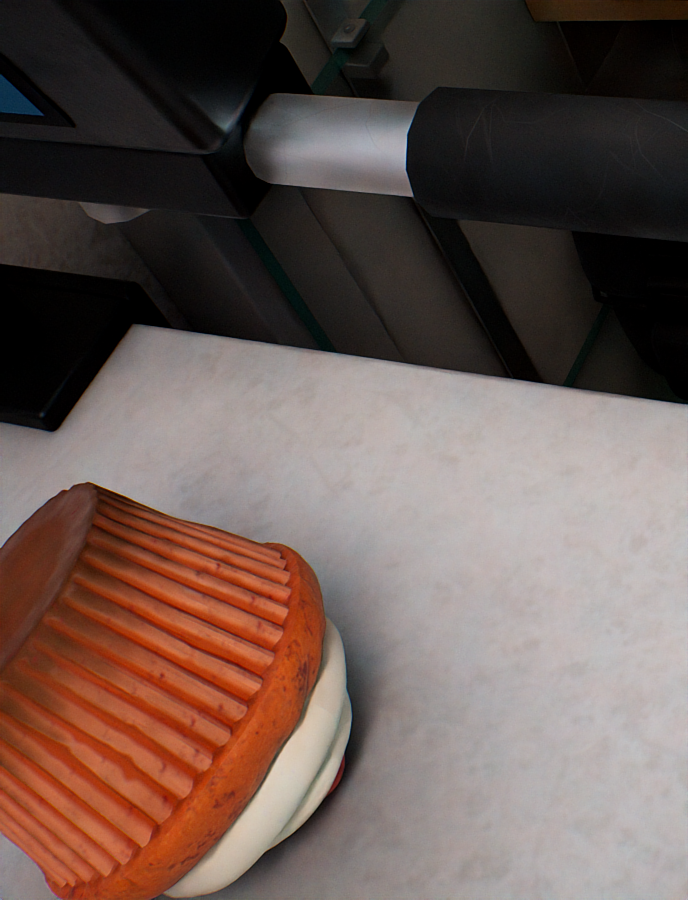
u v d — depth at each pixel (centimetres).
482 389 41.0
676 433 38.4
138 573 30.1
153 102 29.8
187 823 29.5
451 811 33.5
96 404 44.4
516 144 29.3
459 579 37.3
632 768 33.1
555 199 29.3
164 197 33.2
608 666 34.8
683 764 32.8
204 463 41.9
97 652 29.2
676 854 31.6
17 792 29.3
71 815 29.4
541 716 34.4
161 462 42.3
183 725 29.7
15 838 30.5
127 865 29.7
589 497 37.9
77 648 29.0
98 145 32.7
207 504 40.9
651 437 38.6
